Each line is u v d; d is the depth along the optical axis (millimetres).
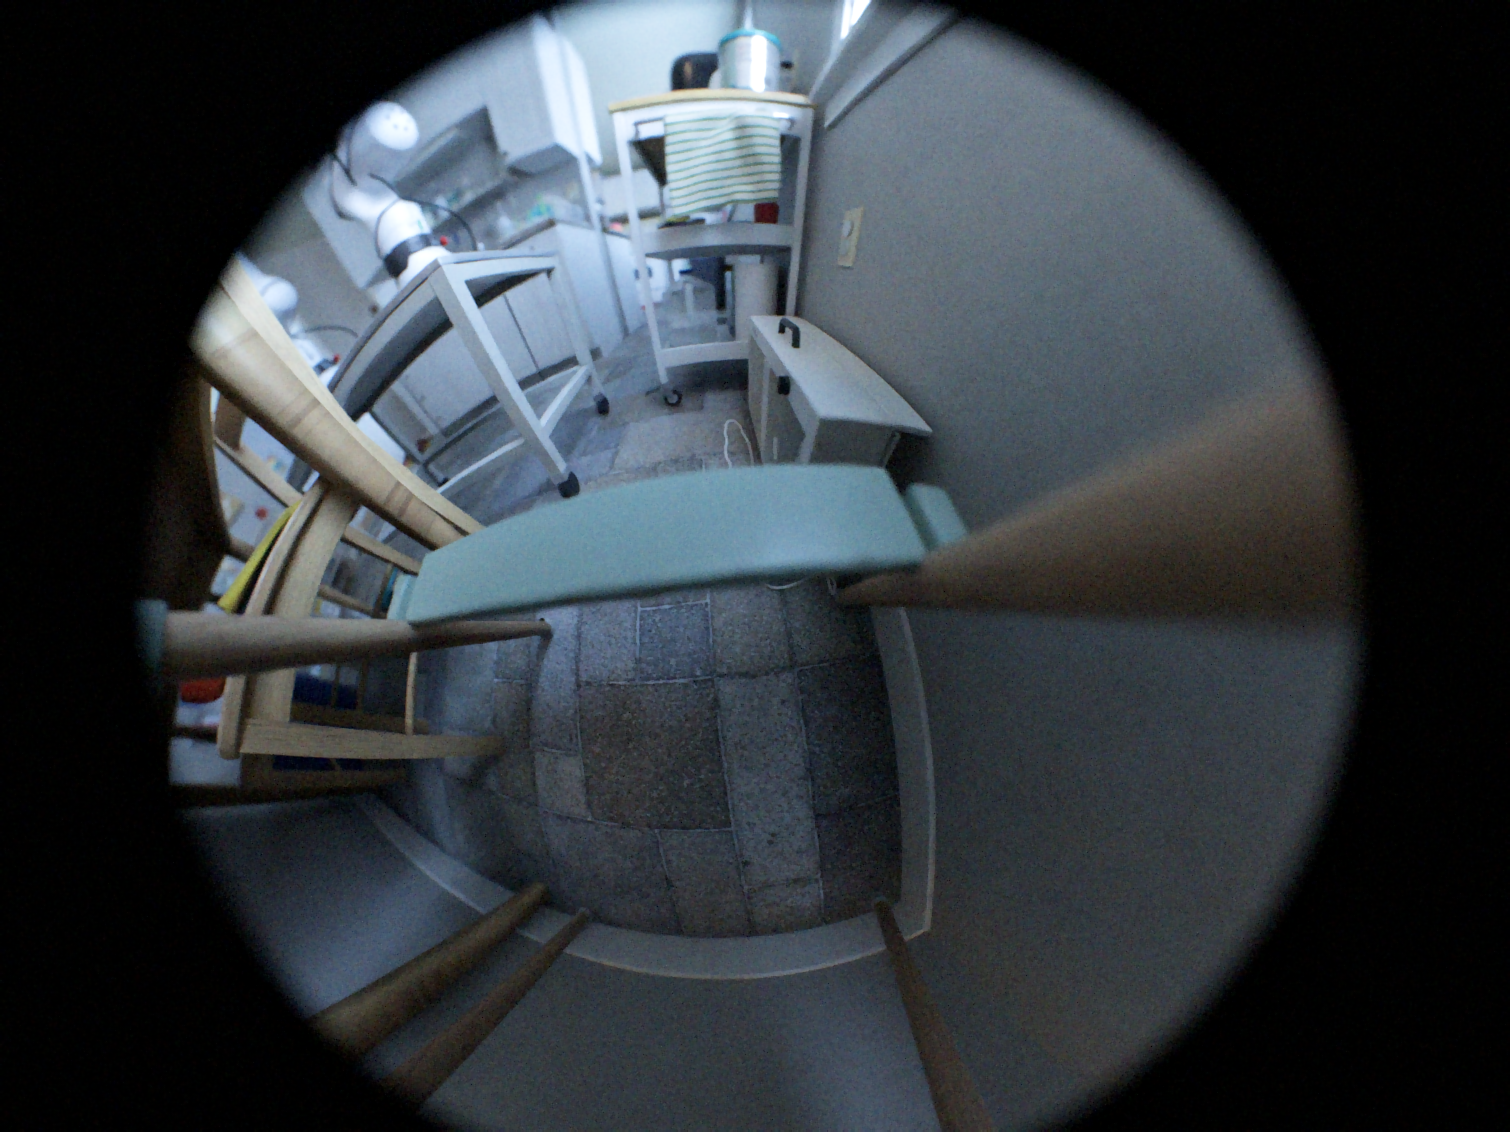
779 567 110
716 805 315
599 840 271
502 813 254
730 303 528
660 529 116
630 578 106
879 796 316
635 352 1000
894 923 149
